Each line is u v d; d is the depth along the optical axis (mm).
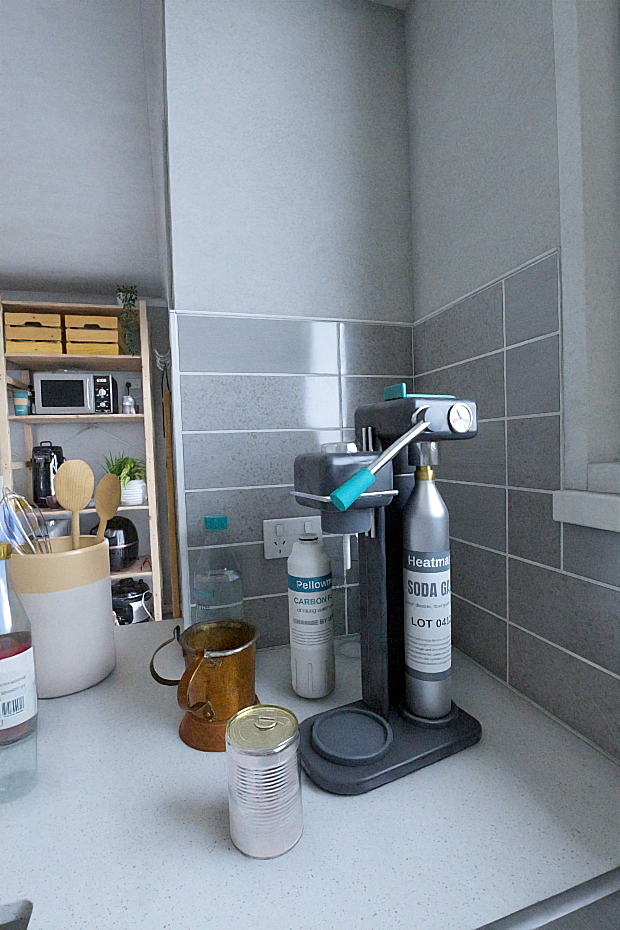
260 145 809
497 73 647
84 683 706
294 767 417
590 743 537
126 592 2956
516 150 622
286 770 408
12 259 2563
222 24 781
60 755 554
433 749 519
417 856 401
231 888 376
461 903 355
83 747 569
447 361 796
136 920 350
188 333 777
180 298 778
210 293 793
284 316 824
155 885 380
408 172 897
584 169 521
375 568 573
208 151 782
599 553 521
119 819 453
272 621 839
